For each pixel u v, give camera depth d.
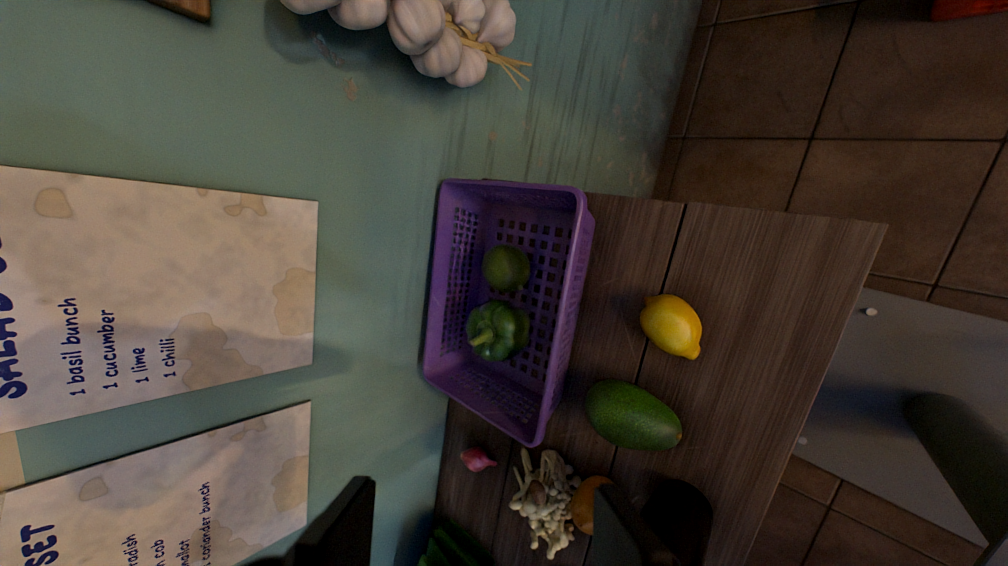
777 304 0.318
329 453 0.476
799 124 0.889
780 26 0.897
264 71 0.312
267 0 0.300
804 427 0.918
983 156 0.713
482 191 0.461
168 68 0.268
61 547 0.294
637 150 0.952
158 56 0.263
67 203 0.247
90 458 0.296
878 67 0.795
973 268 0.732
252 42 0.300
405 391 0.550
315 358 0.423
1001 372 0.710
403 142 0.431
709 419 0.362
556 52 0.595
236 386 0.366
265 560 0.079
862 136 0.820
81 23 0.233
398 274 0.479
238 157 0.315
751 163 0.958
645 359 0.399
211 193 0.304
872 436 0.838
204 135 0.294
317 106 0.350
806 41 0.868
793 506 0.959
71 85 0.237
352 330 0.450
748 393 0.338
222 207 0.312
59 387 0.268
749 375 0.336
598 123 0.761
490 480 0.579
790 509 0.964
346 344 0.449
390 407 0.536
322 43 0.339
